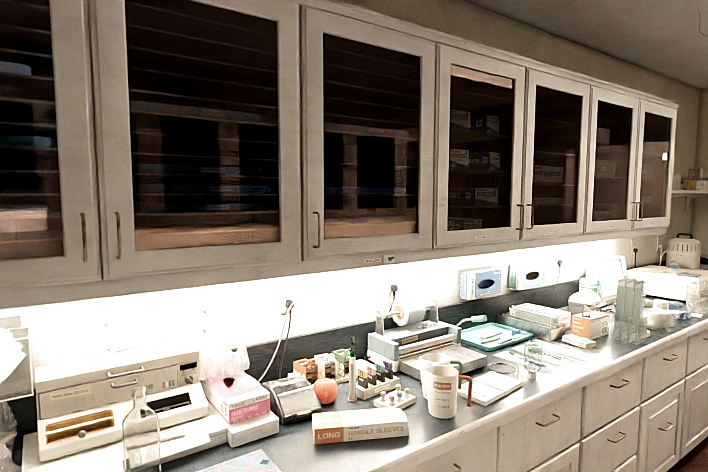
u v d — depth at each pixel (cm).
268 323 161.9
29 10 96.9
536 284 247.0
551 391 157.3
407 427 127.4
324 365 160.2
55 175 112.2
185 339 145.2
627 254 323.2
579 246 283.6
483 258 229.5
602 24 235.4
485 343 206.0
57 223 122.1
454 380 136.8
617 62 293.9
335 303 178.3
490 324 232.8
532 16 225.1
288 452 119.4
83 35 96.8
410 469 121.7
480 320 184.0
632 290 212.6
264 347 159.6
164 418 122.6
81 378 116.3
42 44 104.0
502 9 216.6
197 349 134.2
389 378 159.6
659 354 214.7
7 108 102.8
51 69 106.7
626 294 209.1
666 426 227.0
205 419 128.0
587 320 212.5
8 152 103.0
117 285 106.0
